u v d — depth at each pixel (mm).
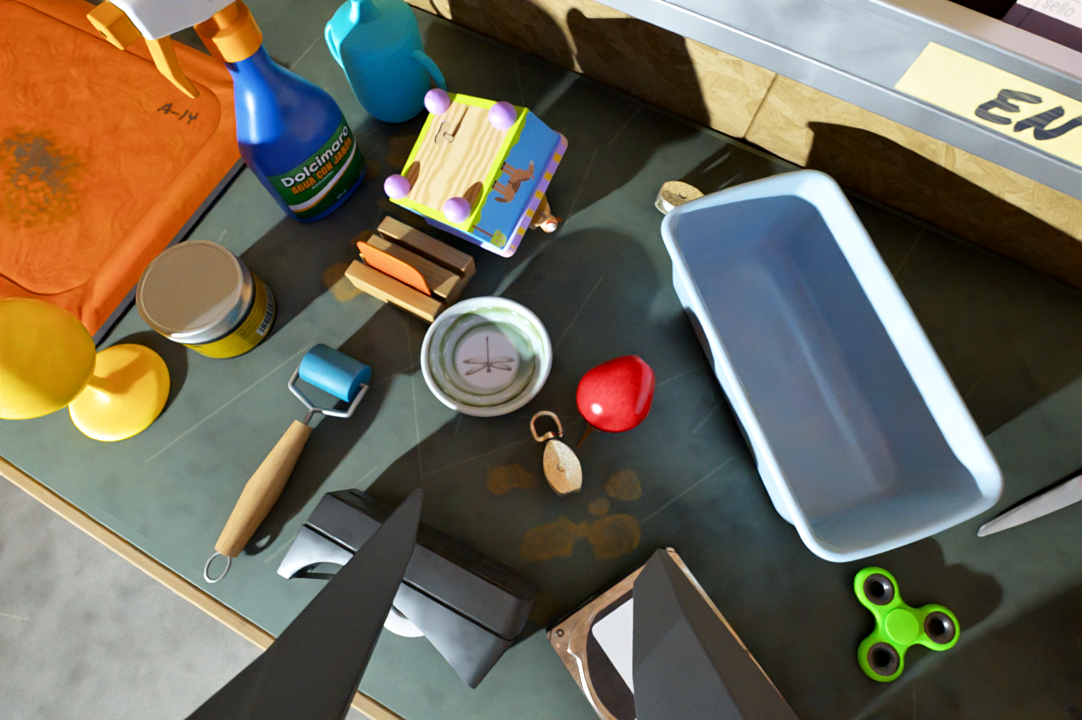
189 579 415
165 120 521
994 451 438
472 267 468
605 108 529
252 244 492
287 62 547
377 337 467
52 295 471
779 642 401
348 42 435
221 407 451
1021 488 430
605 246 489
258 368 460
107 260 480
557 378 456
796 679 394
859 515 406
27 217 493
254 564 418
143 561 418
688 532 423
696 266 481
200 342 418
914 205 489
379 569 75
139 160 509
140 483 434
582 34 500
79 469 438
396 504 429
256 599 411
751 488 431
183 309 409
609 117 526
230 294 412
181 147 512
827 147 480
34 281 475
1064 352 460
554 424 446
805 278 471
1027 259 479
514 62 545
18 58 544
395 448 441
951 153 428
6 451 442
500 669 397
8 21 560
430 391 454
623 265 484
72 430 446
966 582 411
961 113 201
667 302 474
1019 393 451
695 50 459
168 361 462
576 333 467
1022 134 197
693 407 449
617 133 521
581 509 428
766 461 366
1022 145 201
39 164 508
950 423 381
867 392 442
